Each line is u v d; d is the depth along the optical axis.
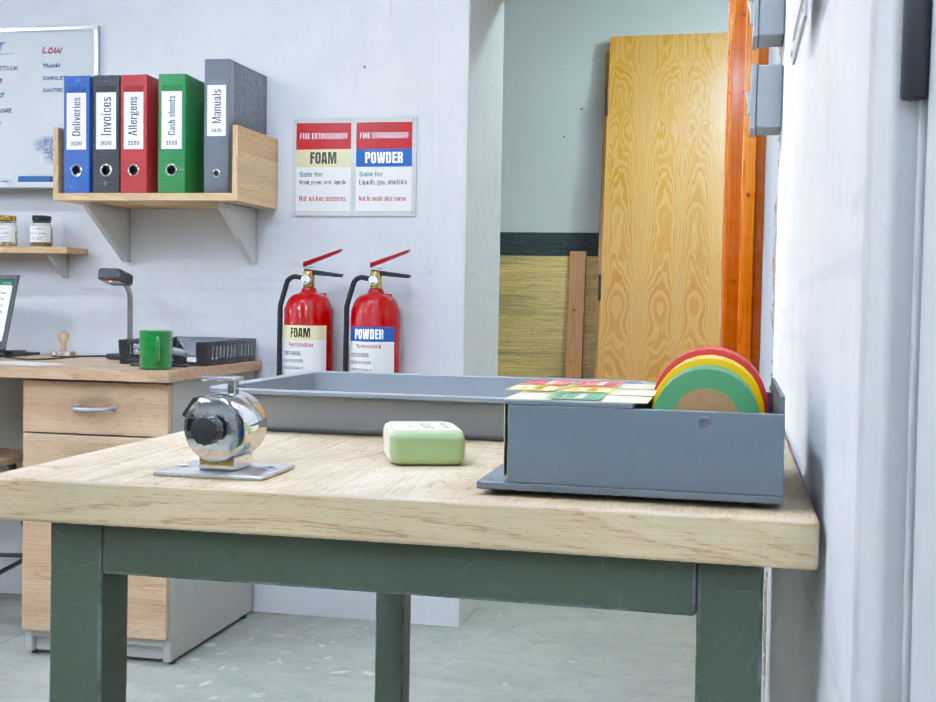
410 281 3.408
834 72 0.739
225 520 0.785
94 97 3.284
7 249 3.549
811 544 0.704
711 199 4.808
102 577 0.841
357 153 3.423
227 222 3.325
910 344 0.477
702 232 4.801
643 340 4.802
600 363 4.829
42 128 3.630
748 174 2.468
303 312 3.312
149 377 2.937
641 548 0.726
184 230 3.555
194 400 0.837
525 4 5.128
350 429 1.094
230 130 3.239
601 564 0.762
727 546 0.714
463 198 3.367
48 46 3.617
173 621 3.017
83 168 3.299
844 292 0.630
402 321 3.417
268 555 0.811
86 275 3.629
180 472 0.828
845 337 0.618
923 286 0.461
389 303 3.292
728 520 0.714
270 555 0.811
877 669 0.485
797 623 0.971
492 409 1.061
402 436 0.895
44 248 3.522
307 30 3.451
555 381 0.928
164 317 3.578
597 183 5.085
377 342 3.272
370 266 3.324
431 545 0.786
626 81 4.938
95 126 3.287
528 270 5.127
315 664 3.044
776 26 1.581
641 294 4.825
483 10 3.524
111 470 0.853
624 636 3.347
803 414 0.954
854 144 0.599
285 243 3.487
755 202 2.477
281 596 3.526
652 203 4.857
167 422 2.963
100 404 3.001
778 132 1.634
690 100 4.872
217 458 0.832
